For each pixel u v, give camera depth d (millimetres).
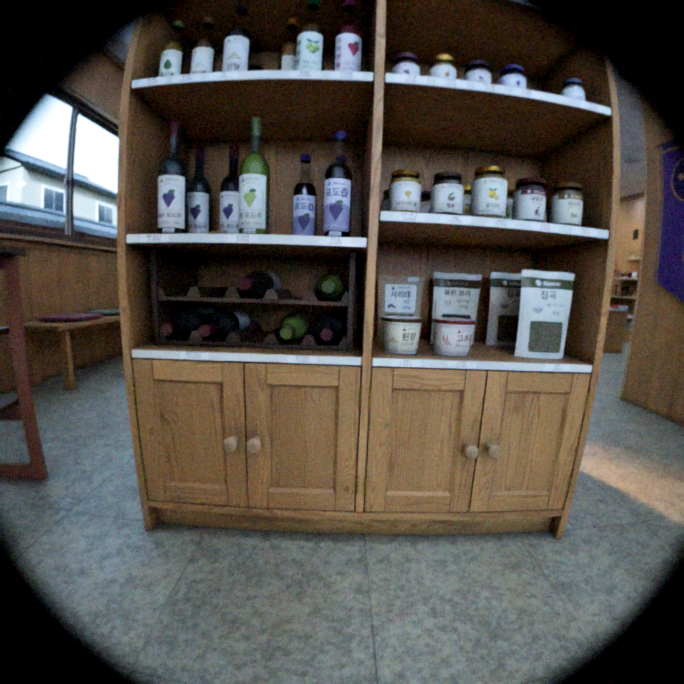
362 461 868
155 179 867
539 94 705
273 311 1146
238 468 869
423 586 770
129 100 703
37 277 2120
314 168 1063
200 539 892
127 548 826
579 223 809
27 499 951
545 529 959
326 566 828
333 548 892
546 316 871
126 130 714
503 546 901
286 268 1121
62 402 1831
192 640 598
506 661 568
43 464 1078
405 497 888
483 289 1138
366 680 544
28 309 2060
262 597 722
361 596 739
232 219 967
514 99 723
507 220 760
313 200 976
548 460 883
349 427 850
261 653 588
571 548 878
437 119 863
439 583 778
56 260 2287
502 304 1052
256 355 814
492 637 627
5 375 1883
